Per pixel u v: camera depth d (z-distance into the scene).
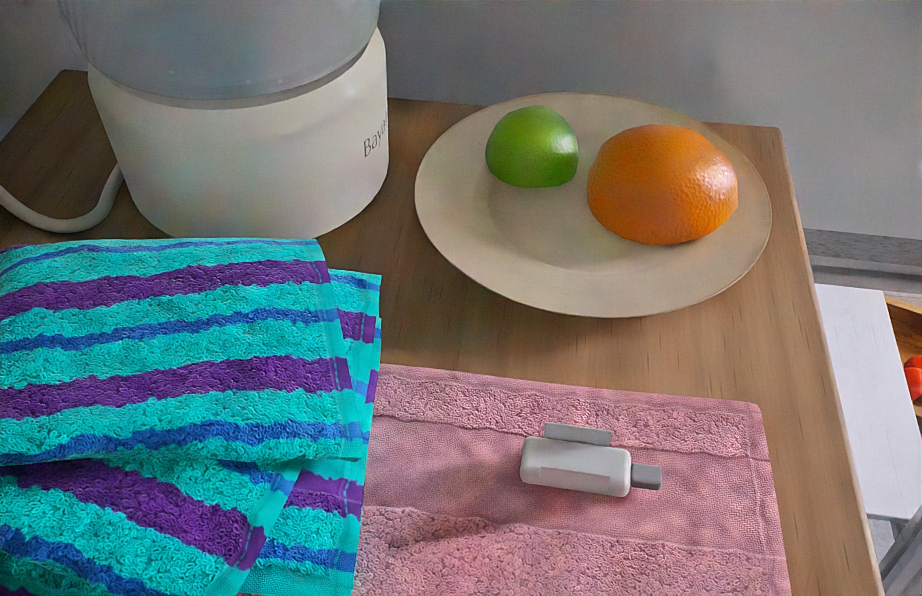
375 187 0.421
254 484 0.274
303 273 0.318
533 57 0.641
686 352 0.366
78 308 0.295
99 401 0.270
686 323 0.378
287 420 0.278
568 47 0.631
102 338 0.288
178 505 0.266
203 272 0.312
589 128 0.463
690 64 0.626
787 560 0.301
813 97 0.630
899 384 1.210
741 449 0.328
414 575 0.291
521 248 0.402
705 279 0.379
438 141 0.447
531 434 0.331
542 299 0.369
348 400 0.292
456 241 0.396
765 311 0.384
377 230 0.420
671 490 0.315
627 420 0.336
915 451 1.134
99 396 0.271
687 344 0.370
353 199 0.407
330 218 0.402
